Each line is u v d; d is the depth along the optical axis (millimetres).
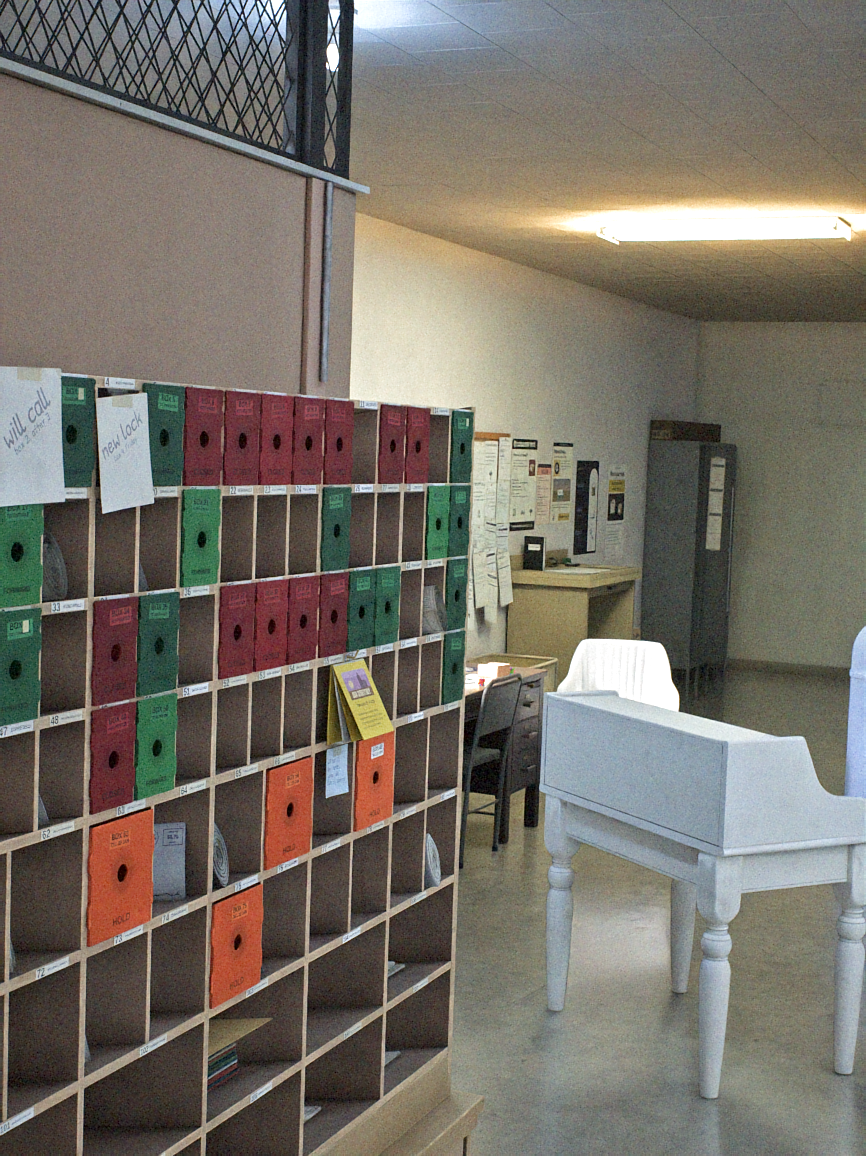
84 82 2670
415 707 2965
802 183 7432
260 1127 2676
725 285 11920
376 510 2761
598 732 5432
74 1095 2090
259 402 2380
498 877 7510
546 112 6078
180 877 2335
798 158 6822
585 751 5499
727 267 10796
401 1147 2967
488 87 5692
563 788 5615
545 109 6025
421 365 9714
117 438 2064
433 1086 3138
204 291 2998
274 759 2494
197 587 2266
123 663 2111
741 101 5771
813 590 14902
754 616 15119
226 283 3065
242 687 2420
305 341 3336
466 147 6837
